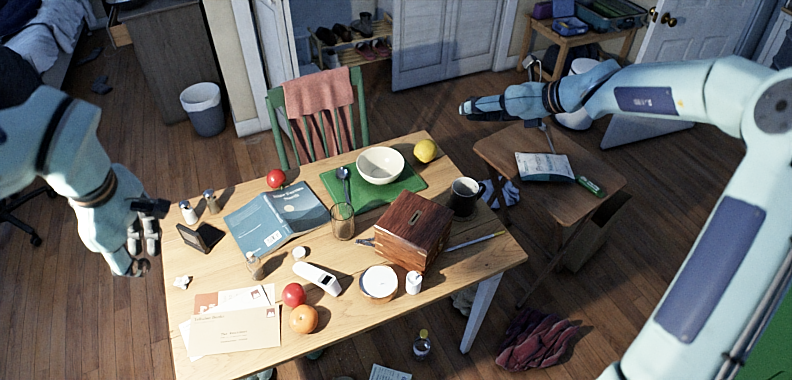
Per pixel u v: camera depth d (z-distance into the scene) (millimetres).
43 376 1480
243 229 1166
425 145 1353
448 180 1337
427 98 2975
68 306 1737
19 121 299
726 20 2100
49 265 1895
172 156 2512
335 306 1015
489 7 2868
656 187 2340
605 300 1810
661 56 2140
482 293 1293
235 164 2461
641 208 2219
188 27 2396
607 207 1944
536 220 2161
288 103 1520
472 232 1185
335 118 1678
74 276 1859
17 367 1490
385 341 1687
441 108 2887
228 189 1301
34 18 2641
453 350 1658
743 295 283
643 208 2219
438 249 1078
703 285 307
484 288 1268
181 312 989
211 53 2569
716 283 297
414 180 1328
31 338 1599
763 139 300
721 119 380
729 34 2195
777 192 279
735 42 2266
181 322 969
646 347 333
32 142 305
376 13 3360
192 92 2606
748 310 279
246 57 2312
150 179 2363
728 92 363
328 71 1546
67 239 2022
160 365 1574
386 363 1619
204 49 2531
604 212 1971
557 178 1413
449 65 3066
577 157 1541
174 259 1104
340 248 1143
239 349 923
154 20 2275
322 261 1111
